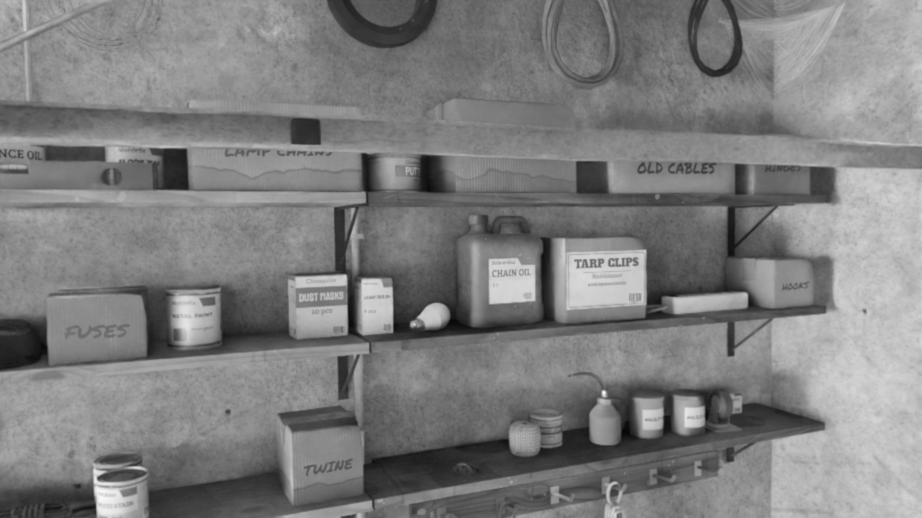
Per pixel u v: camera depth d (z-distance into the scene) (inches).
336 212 62.79
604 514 75.66
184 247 58.17
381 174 57.66
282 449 56.60
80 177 47.77
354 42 63.18
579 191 68.31
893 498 70.73
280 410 61.72
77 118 34.78
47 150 54.07
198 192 49.26
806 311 72.98
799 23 77.47
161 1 54.87
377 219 64.59
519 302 62.54
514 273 62.19
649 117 76.19
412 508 66.08
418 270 66.33
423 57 65.80
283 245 61.33
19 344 46.89
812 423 74.41
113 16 55.53
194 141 36.94
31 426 54.28
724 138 51.05
